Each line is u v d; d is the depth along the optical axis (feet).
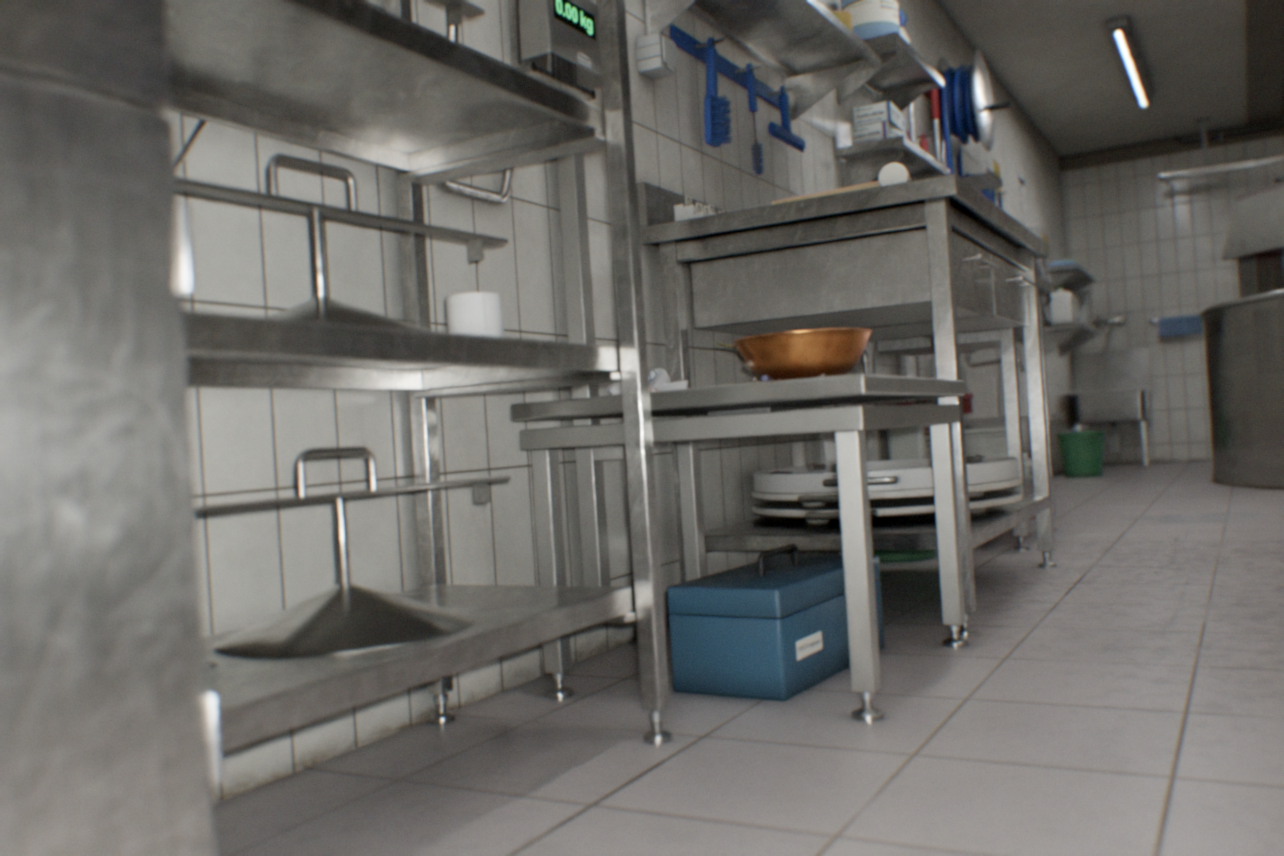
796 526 8.343
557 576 6.053
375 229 5.597
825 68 10.929
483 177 6.427
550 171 7.059
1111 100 22.780
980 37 18.497
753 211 7.592
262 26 3.866
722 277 8.043
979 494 8.565
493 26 6.604
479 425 6.254
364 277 5.506
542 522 6.068
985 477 8.127
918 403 13.614
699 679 5.915
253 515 4.810
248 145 4.908
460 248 6.198
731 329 8.429
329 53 4.165
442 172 5.473
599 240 7.547
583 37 6.976
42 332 2.147
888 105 11.878
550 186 7.048
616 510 7.533
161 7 2.431
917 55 12.404
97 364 2.245
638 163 8.107
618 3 5.062
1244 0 17.553
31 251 2.137
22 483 2.094
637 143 8.111
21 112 2.136
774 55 10.455
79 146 2.239
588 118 4.969
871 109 11.960
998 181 16.187
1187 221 26.154
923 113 15.694
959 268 7.557
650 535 5.029
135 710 2.274
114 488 2.262
